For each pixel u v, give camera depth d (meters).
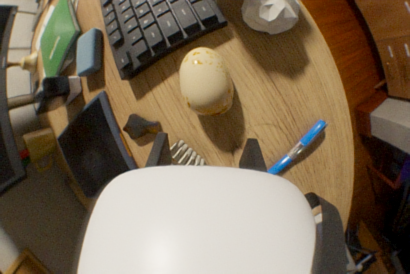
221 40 0.131
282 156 0.159
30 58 0.141
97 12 0.127
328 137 0.143
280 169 0.152
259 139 0.157
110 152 0.181
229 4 0.116
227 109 0.138
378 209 0.970
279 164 0.152
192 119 0.160
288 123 0.147
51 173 0.231
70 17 0.106
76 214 0.253
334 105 0.131
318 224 0.166
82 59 0.131
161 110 0.161
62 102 0.149
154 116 0.165
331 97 0.129
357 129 0.771
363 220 1.054
